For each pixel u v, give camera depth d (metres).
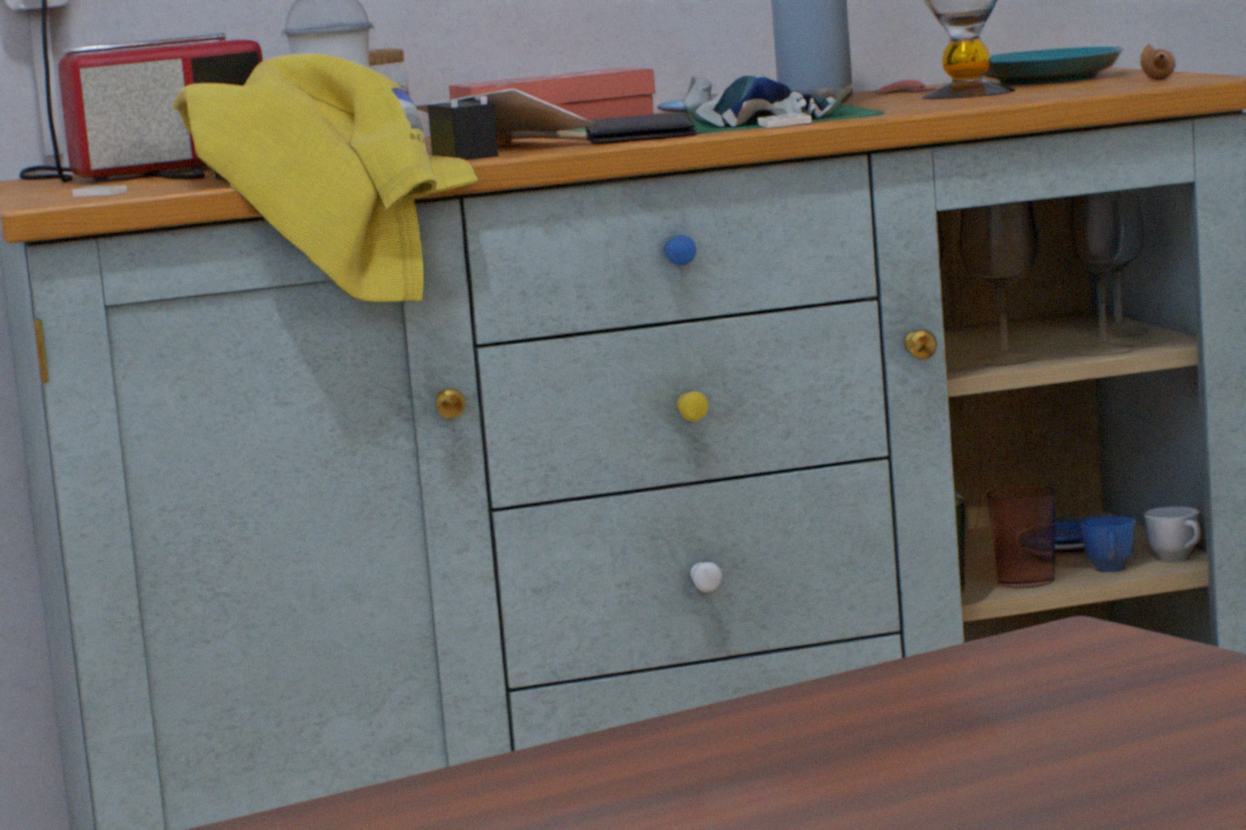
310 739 3.042
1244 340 3.228
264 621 3.011
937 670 1.429
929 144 3.125
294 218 2.911
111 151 3.099
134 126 3.104
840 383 3.120
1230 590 3.270
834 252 3.096
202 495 2.976
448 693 3.065
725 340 3.081
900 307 3.123
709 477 3.099
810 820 1.215
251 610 3.006
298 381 2.982
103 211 2.883
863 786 1.255
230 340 2.959
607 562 3.086
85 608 2.957
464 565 3.048
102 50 3.150
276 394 2.979
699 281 3.064
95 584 2.956
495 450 3.038
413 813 1.272
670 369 3.071
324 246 2.904
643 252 3.045
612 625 3.098
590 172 2.997
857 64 3.512
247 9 3.325
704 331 3.074
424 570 3.044
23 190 3.104
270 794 3.040
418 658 3.057
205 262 2.935
